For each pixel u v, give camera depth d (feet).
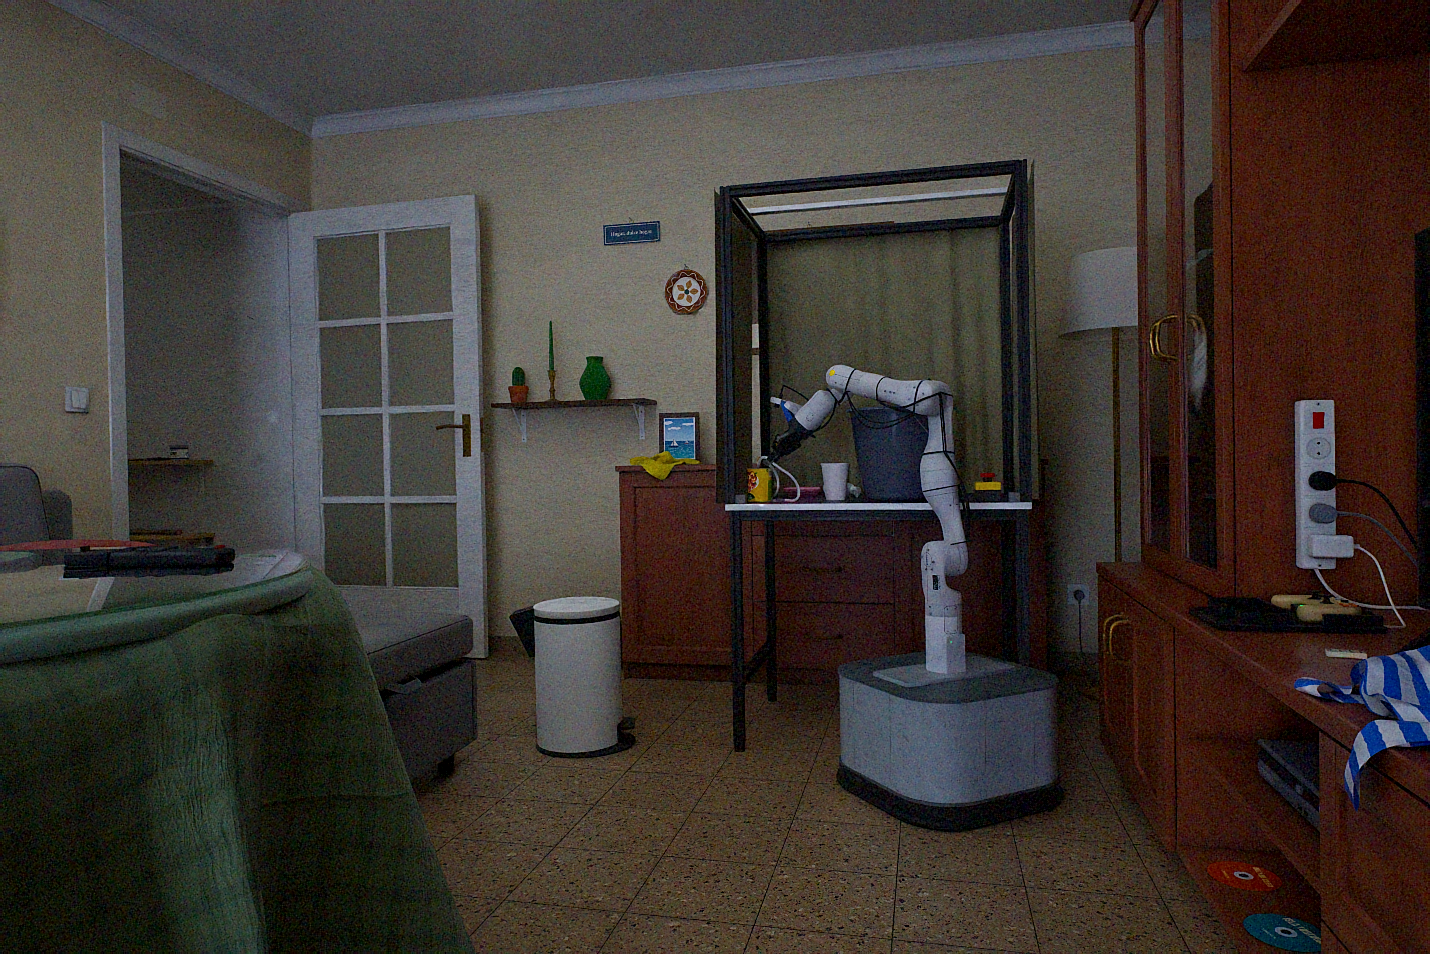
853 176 8.365
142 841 2.700
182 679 2.728
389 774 3.688
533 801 7.562
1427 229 4.404
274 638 3.168
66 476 10.119
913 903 5.726
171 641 2.730
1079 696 10.512
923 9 10.970
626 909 5.715
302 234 13.691
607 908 5.732
